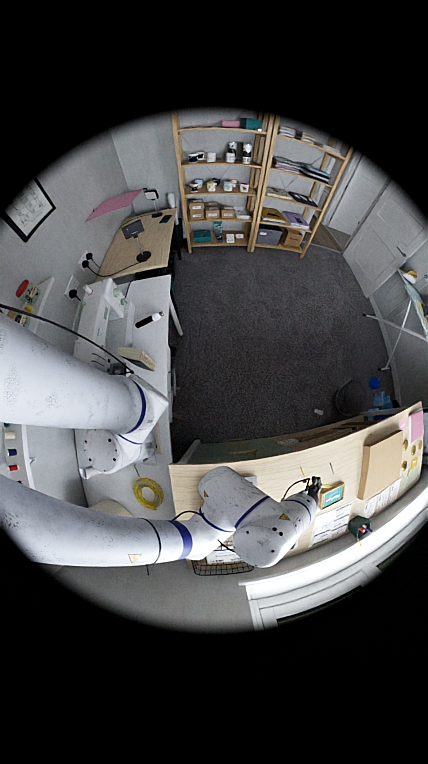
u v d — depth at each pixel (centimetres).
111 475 68.2
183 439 143.2
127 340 77.4
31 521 6.6
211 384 153.7
